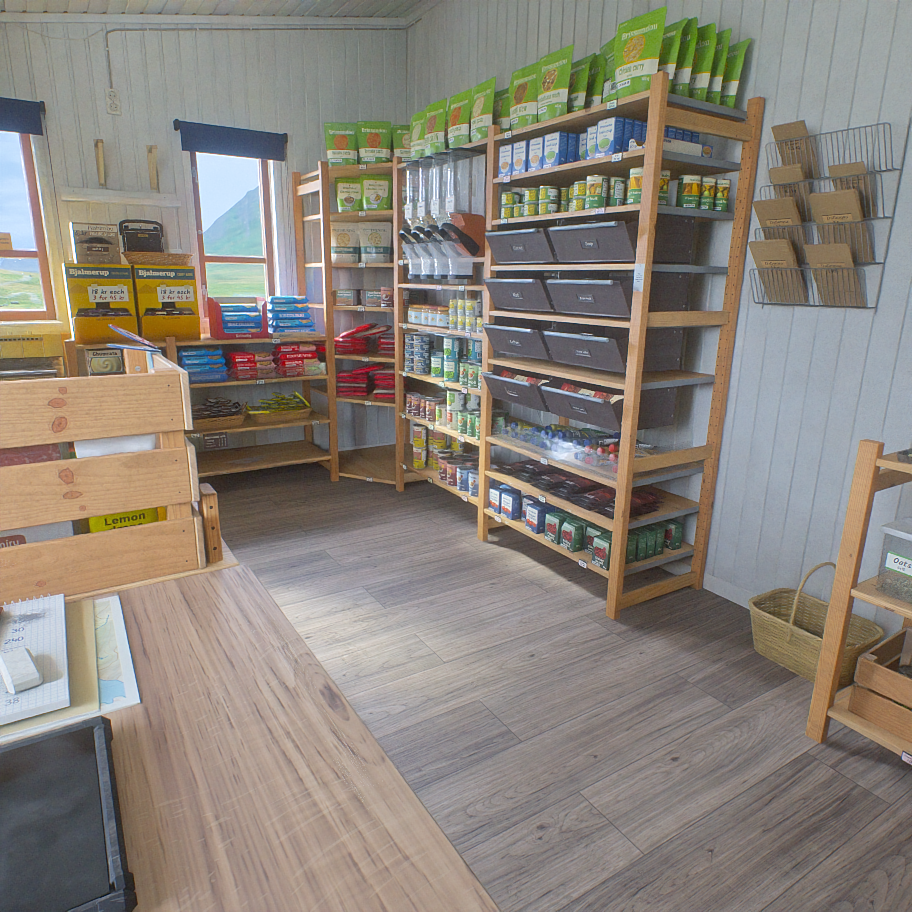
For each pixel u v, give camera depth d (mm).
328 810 433
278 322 3582
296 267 3965
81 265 3039
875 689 1643
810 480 2199
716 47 2120
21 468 663
